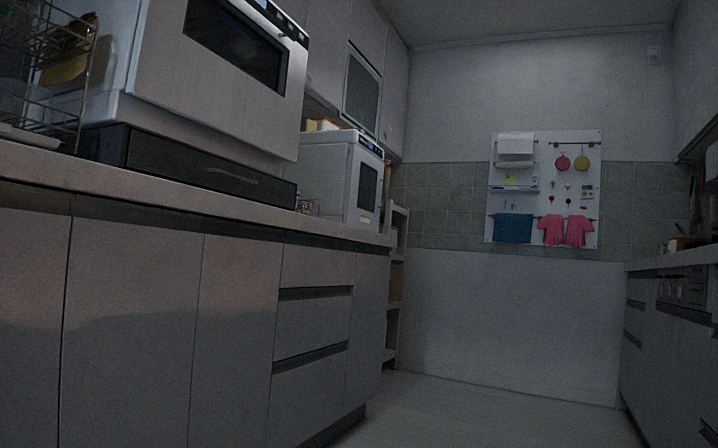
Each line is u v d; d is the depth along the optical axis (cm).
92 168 64.9
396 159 290.4
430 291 286.8
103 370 70.4
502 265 267.6
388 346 297.0
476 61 284.7
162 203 78.1
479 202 277.0
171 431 84.8
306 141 180.3
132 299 75.4
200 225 91.4
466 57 288.0
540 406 229.9
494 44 280.0
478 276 273.7
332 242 146.1
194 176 87.9
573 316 247.2
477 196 277.9
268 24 106.9
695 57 186.4
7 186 54.8
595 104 249.7
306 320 130.9
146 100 78.8
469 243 277.9
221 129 95.0
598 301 241.7
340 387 155.4
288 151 118.9
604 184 245.0
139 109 80.6
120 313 73.3
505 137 259.5
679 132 218.5
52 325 62.0
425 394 238.1
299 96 122.0
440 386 256.8
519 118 269.6
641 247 233.6
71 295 64.7
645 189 234.6
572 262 249.8
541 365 252.8
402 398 227.5
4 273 55.1
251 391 108.5
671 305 139.4
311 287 133.1
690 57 194.8
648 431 149.9
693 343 112.3
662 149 231.7
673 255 135.0
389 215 261.7
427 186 293.6
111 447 71.9
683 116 210.5
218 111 93.7
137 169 75.9
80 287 66.1
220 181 94.9
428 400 227.7
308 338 132.7
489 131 277.6
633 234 236.0
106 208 71.2
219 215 91.9
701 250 107.0
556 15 243.8
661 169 231.4
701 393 100.8
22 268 57.4
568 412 221.3
